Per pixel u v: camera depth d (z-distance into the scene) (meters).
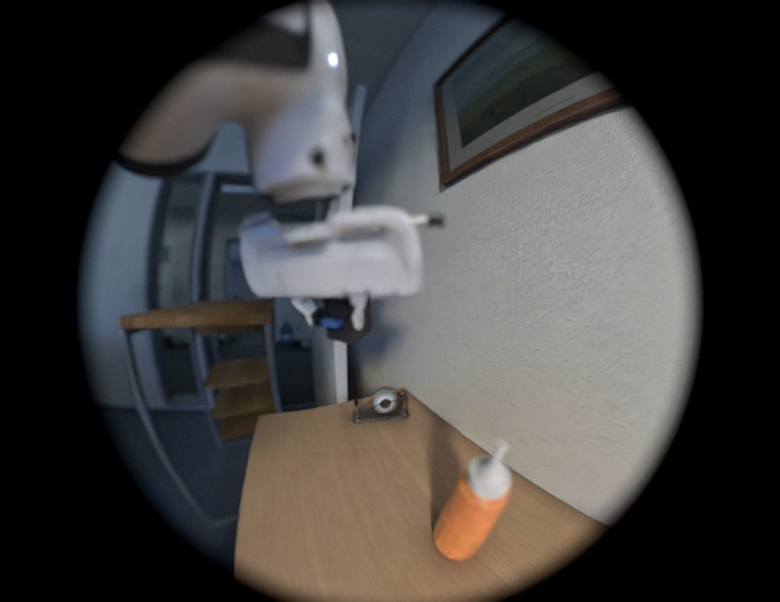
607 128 0.082
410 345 0.522
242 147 0.883
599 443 0.110
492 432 0.263
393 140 0.607
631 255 0.101
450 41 0.241
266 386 1.163
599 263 0.137
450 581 0.065
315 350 1.067
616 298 0.120
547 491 0.146
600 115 0.081
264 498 0.147
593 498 0.086
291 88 0.056
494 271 0.283
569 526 0.079
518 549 0.080
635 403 0.086
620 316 0.116
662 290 0.072
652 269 0.081
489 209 0.280
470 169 0.294
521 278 0.238
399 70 0.534
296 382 1.722
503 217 0.257
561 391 0.173
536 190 0.198
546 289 0.203
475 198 0.304
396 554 0.102
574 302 0.168
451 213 0.367
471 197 0.313
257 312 0.498
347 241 0.130
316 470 0.221
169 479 0.328
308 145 0.080
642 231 0.085
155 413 0.644
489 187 0.272
